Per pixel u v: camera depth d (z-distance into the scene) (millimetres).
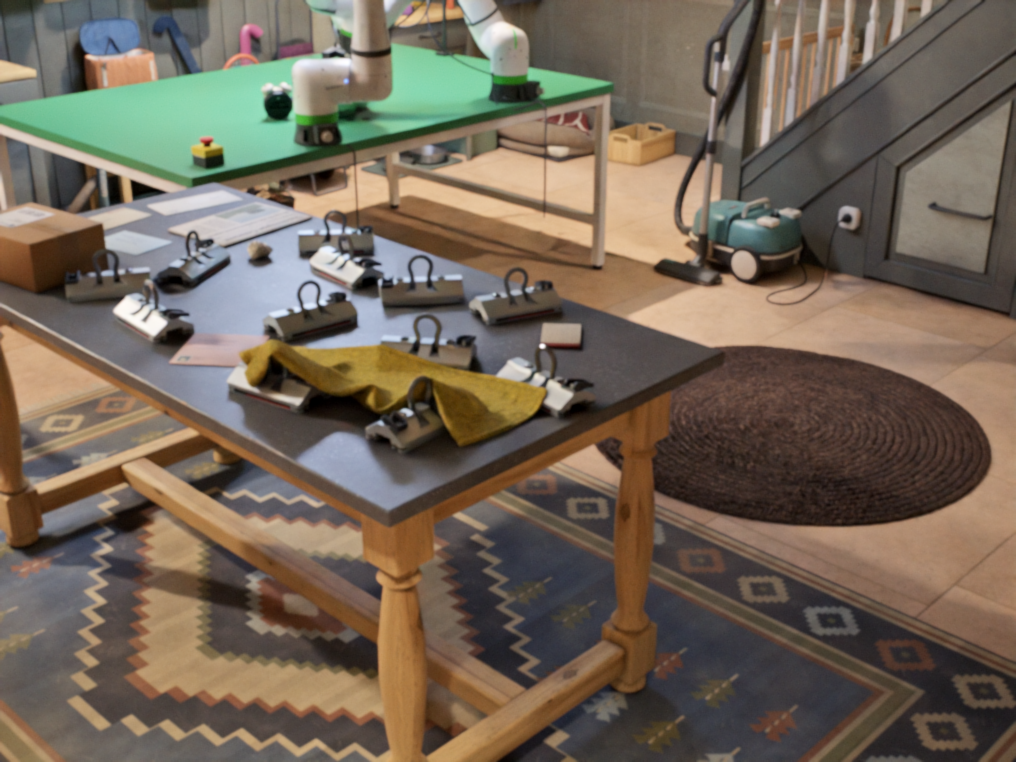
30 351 4430
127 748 2561
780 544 3282
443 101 4616
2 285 2766
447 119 4353
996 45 4471
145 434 3836
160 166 3784
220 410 2198
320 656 2839
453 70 5154
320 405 2216
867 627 2942
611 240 5567
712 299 4905
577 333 2502
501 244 5514
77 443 3782
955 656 2842
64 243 2745
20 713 2659
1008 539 3308
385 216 5886
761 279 5113
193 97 4673
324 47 6374
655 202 6099
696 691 2729
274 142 4054
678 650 2861
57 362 4343
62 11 5336
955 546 3274
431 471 1998
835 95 4962
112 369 2381
